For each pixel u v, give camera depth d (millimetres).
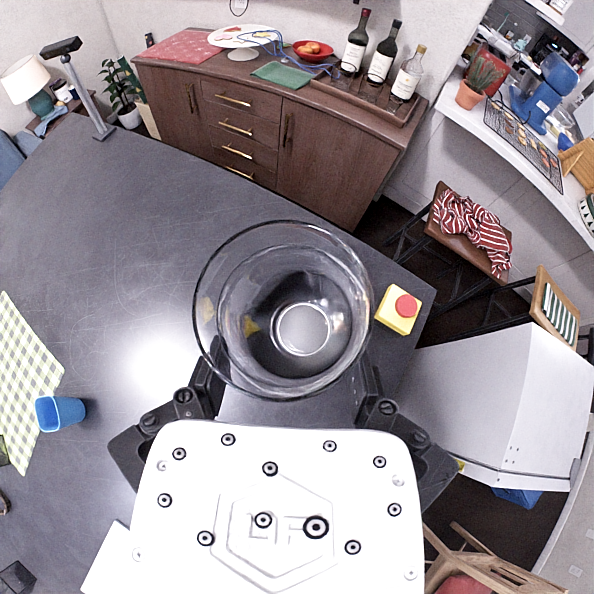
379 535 61
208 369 134
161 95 1006
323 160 1004
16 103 708
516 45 1321
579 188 724
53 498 339
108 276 484
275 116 898
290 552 57
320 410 464
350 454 87
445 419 791
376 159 863
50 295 457
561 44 1105
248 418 448
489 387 653
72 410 364
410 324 463
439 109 709
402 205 1622
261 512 67
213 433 91
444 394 867
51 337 436
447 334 1444
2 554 241
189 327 478
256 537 61
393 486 76
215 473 78
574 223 670
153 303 481
